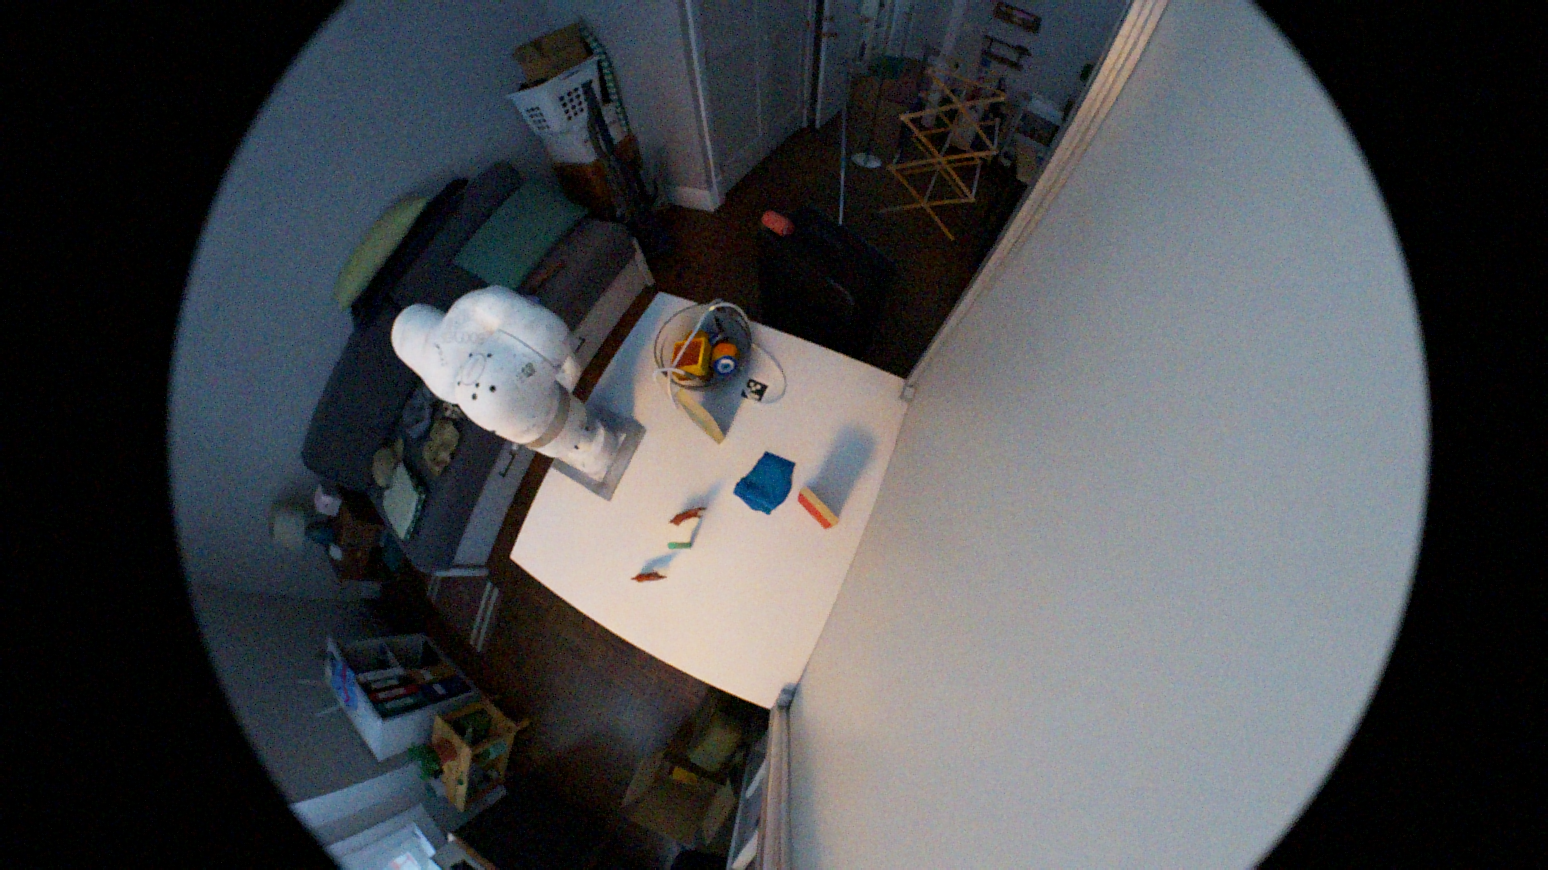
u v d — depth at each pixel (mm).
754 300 1828
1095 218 204
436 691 829
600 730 1129
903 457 683
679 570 714
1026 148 1426
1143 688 69
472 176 1079
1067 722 93
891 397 855
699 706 1084
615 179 1186
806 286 1153
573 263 1328
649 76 1178
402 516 875
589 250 1355
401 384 1036
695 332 780
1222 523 66
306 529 581
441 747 590
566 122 1149
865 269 1064
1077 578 137
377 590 1143
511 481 1391
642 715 1177
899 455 729
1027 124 2059
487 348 221
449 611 1217
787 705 607
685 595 698
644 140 1626
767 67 1594
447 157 871
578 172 1496
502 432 246
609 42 960
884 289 1154
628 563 713
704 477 780
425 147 720
